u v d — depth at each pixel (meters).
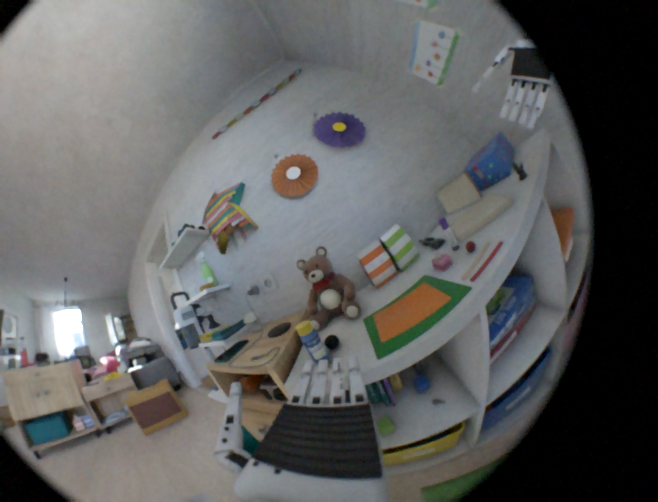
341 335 0.237
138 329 2.525
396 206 0.376
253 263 0.666
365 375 0.101
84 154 0.490
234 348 0.372
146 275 1.563
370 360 0.116
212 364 0.294
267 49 0.595
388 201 0.395
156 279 1.589
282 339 0.322
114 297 3.034
